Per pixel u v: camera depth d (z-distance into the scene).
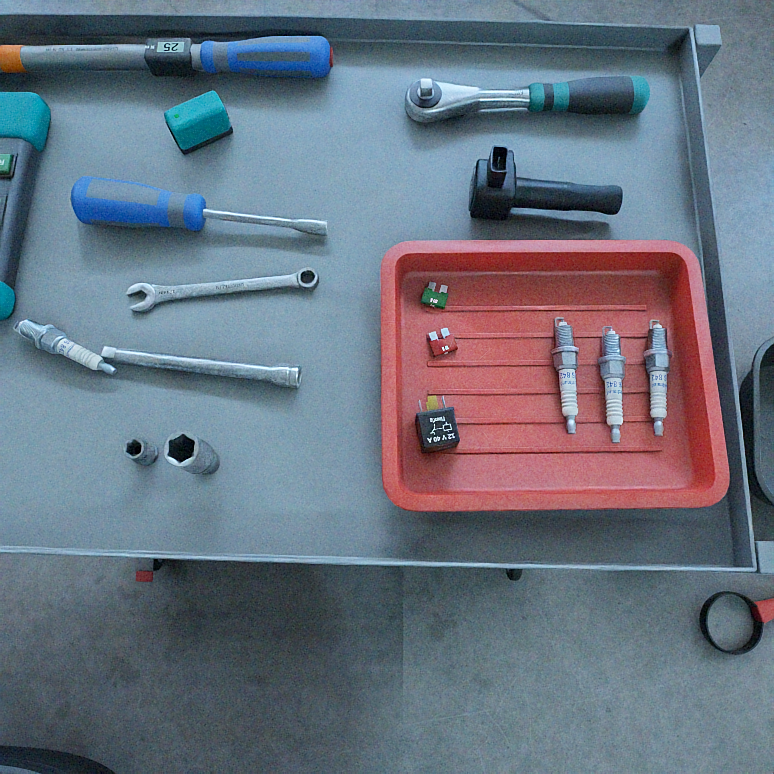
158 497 0.469
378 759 1.197
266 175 0.536
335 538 0.462
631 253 0.488
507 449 0.475
